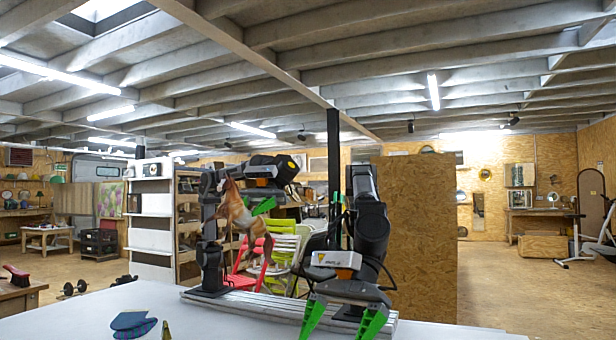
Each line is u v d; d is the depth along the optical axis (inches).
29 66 105.34
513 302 122.66
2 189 272.37
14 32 85.95
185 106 179.54
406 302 90.87
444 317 86.06
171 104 180.99
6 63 100.61
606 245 168.29
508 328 99.47
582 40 98.34
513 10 90.83
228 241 173.84
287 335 33.99
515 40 109.87
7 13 87.96
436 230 88.24
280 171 34.38
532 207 258.07
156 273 138.73
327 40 116.55
